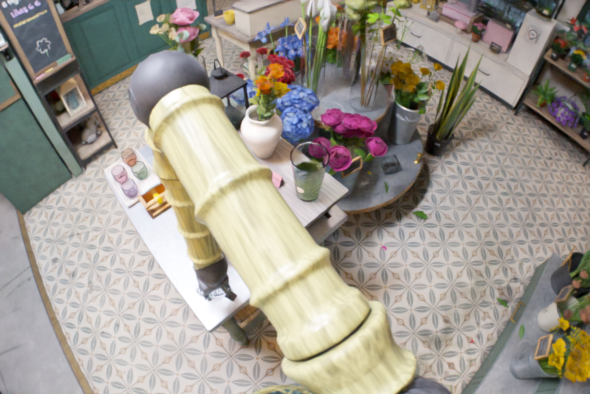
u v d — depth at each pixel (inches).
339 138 61.12
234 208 13.19
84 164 89.67
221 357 61.82
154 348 61.79
